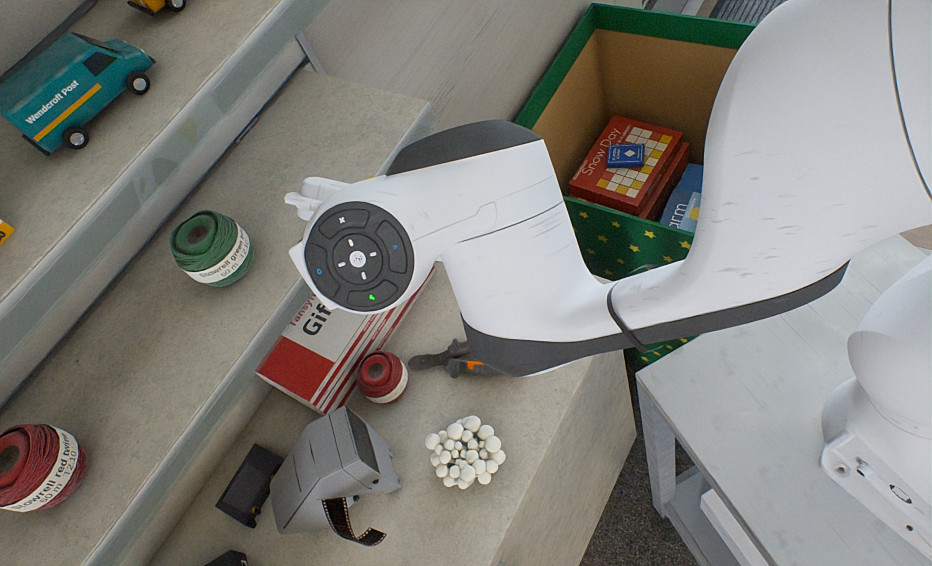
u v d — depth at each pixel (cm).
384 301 39.5
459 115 130.8
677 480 144.8
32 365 72.5
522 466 89.5
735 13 242.3
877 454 71.1
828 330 87.4
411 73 114.0
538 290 42.2
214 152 83.2
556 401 93.1
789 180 26.7
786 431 82.3
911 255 89.9
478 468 84.4
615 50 168.8
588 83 173.4
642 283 37.8
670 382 89.2
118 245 76.4
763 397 85.1
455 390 98.1
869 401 68.8
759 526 77.6
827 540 75.2
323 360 96.1
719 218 30.1
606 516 164.1
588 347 40.4
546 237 42.2
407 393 100.0
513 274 41.9
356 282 39.2
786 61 25.6
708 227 31.1
